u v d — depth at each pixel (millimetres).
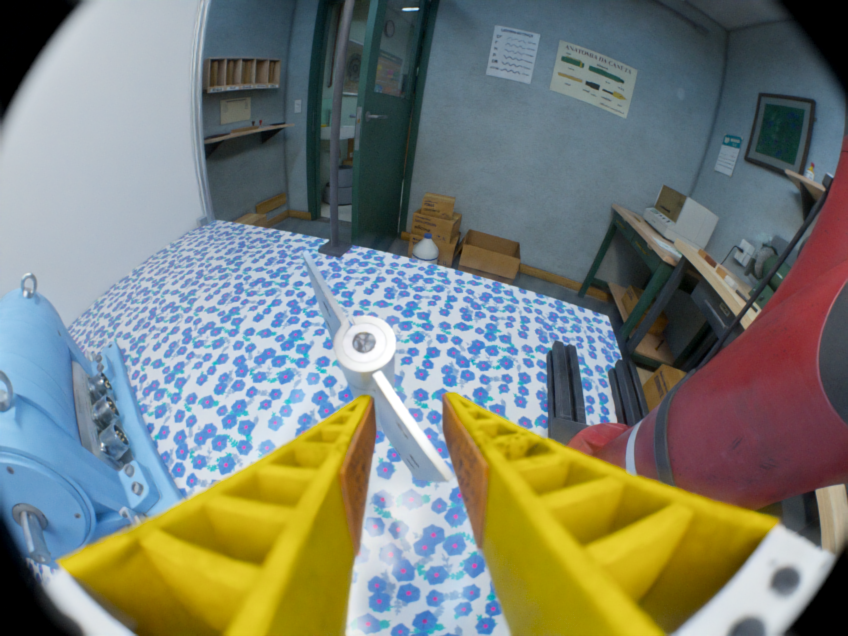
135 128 303
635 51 899
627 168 1453
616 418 363
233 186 1680
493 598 178
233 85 1091
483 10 1047
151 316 367
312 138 1941
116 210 352
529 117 1482
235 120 1386
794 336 51
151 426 231
